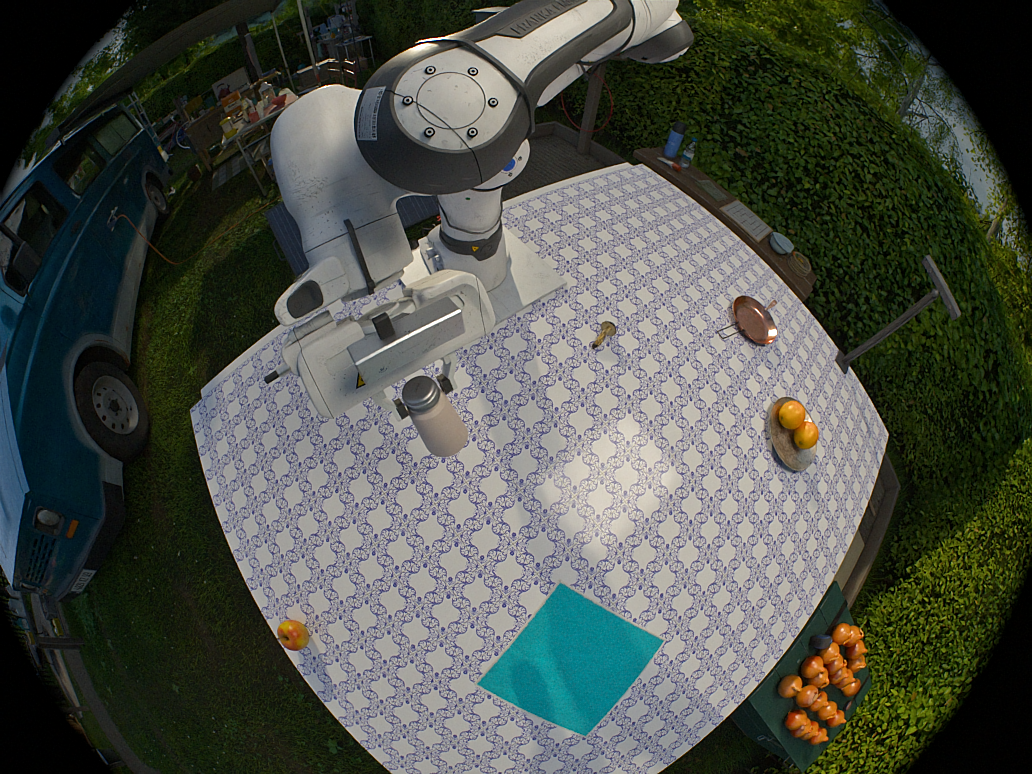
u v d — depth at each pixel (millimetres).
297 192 183
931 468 1033
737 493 554
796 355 681
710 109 1355
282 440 568
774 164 1269
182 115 2756
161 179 1863
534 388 622
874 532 1115
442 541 520
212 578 1039
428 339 246
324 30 3488
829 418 619
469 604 482
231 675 851
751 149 1337
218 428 568
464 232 539
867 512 1203
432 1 1982
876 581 1025
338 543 507
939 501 799
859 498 538
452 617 473
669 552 517
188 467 1225
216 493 517
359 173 195
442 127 127
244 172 2266
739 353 670
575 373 635
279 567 480
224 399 593
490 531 529
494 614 477
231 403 591
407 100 114
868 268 1093
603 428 598
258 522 506
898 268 914
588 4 109
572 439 589
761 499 549
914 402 1057
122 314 1163
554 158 2129
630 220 814
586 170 2081
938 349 757
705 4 1829
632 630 465
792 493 551
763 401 628
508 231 760
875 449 587
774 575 488
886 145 517
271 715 801
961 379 642
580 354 651
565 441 587
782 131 1036
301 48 3857
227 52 2500
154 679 654
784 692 459
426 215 1803
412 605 477
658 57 250
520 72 127
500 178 381
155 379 1397
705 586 490
